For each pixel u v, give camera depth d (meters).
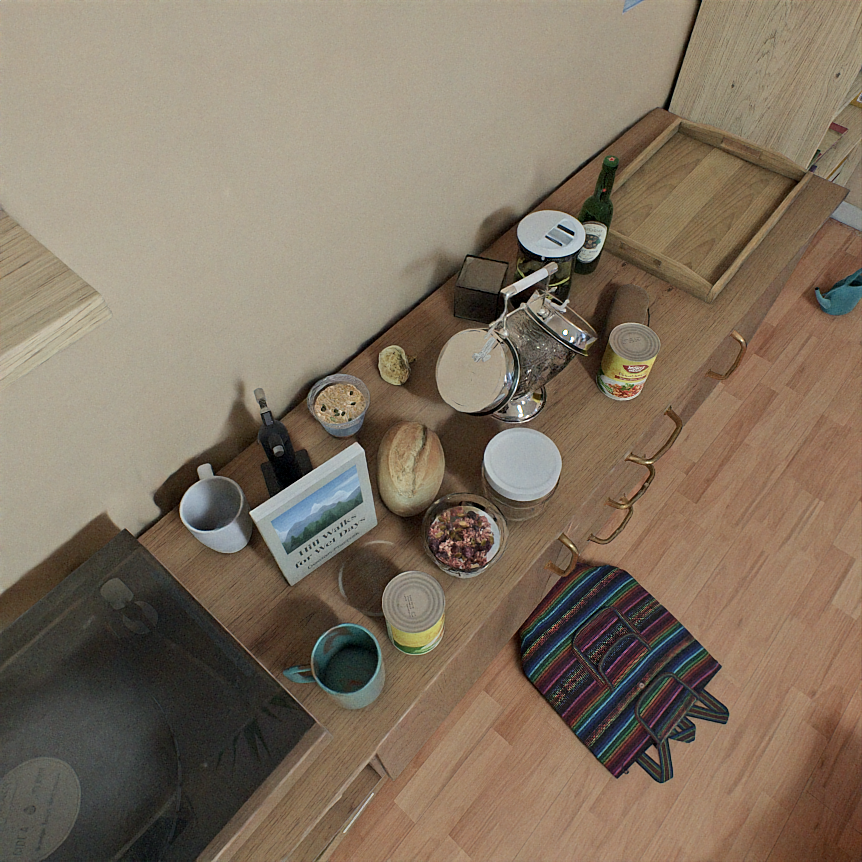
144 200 0.673
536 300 0.964
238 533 0.879
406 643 0.814
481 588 0.904
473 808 1.406
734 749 1.459
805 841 1.365
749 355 2.051
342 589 0.905
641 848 1.363
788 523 1.747
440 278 1.233
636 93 1.425
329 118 0.799
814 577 1.667
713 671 1.521
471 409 0.934
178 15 0.593
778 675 1.541
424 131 0.951
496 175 1.174
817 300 2.170
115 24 0.558
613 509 1.504
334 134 0.821
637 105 1.465
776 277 1.212
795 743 1.464
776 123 1.423
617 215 1.295
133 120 0.617
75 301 0.411
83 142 0.593
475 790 1.424
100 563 0.950
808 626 1.601
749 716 1.495
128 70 0.587
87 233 0.646
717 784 1.423
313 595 0.902
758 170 1.362
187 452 0.957
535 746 1.468
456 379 0.950
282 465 0.922
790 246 1.254
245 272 0.839
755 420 1.922
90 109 0.582
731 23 1.357
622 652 1.508
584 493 0.980
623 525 1.436
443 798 1.417
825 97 1.328
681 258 1.228
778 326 2.113
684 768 1.441
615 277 1.217
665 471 1.836
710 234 1.262
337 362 1.127
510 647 1.585
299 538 0.826
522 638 1.545
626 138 1.442
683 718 1.492
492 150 1.118
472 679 1.283
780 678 1.538
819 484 1.807
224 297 0.836
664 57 1.429
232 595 0.904
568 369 1.104
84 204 0.627
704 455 1.862
